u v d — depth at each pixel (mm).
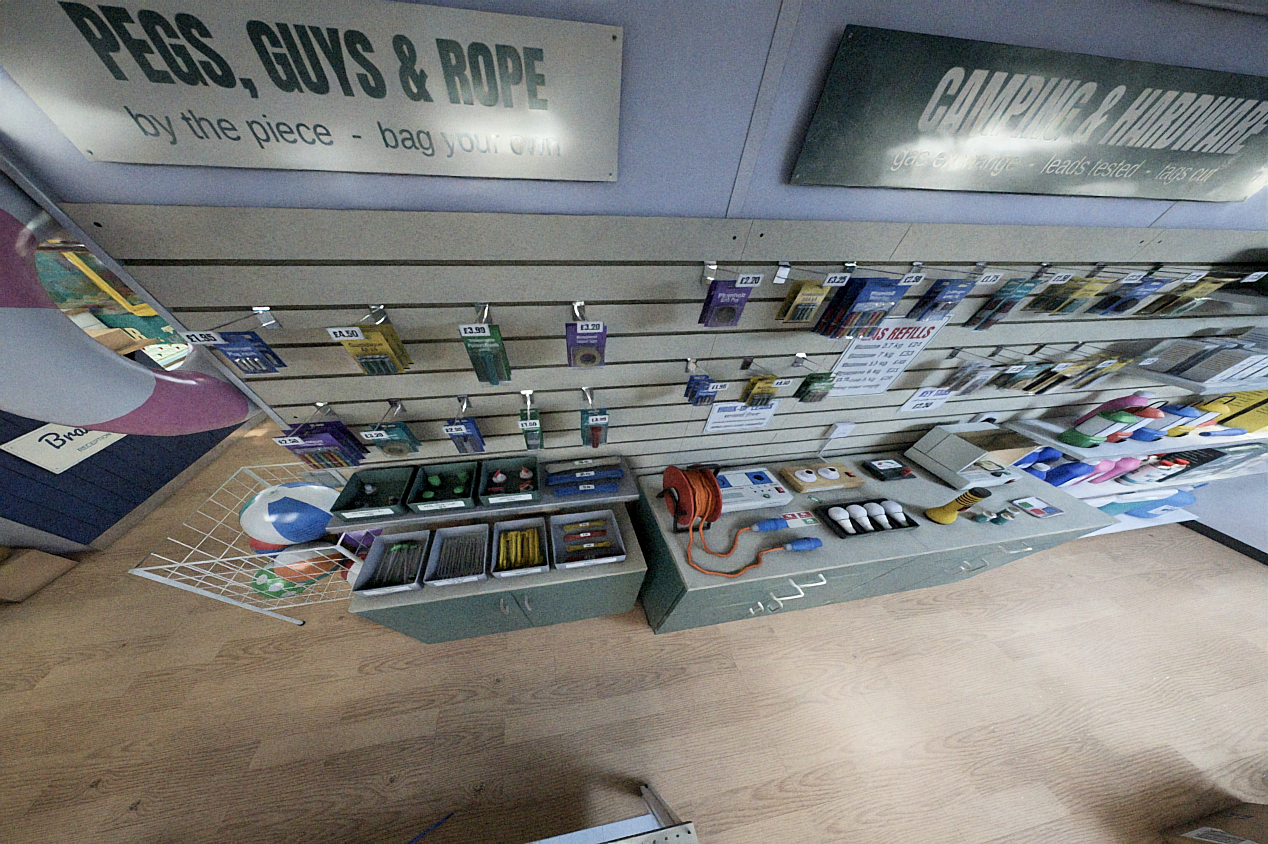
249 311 682
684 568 1022
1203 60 626
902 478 1389
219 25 420
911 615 1704
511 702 1368
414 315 742
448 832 1079
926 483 1376
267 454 2688
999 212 791
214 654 1490
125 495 2048
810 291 718
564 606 1348
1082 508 1274
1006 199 769
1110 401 1427
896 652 1556
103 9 399
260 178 547
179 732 1269
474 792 1155
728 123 587
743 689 1422
